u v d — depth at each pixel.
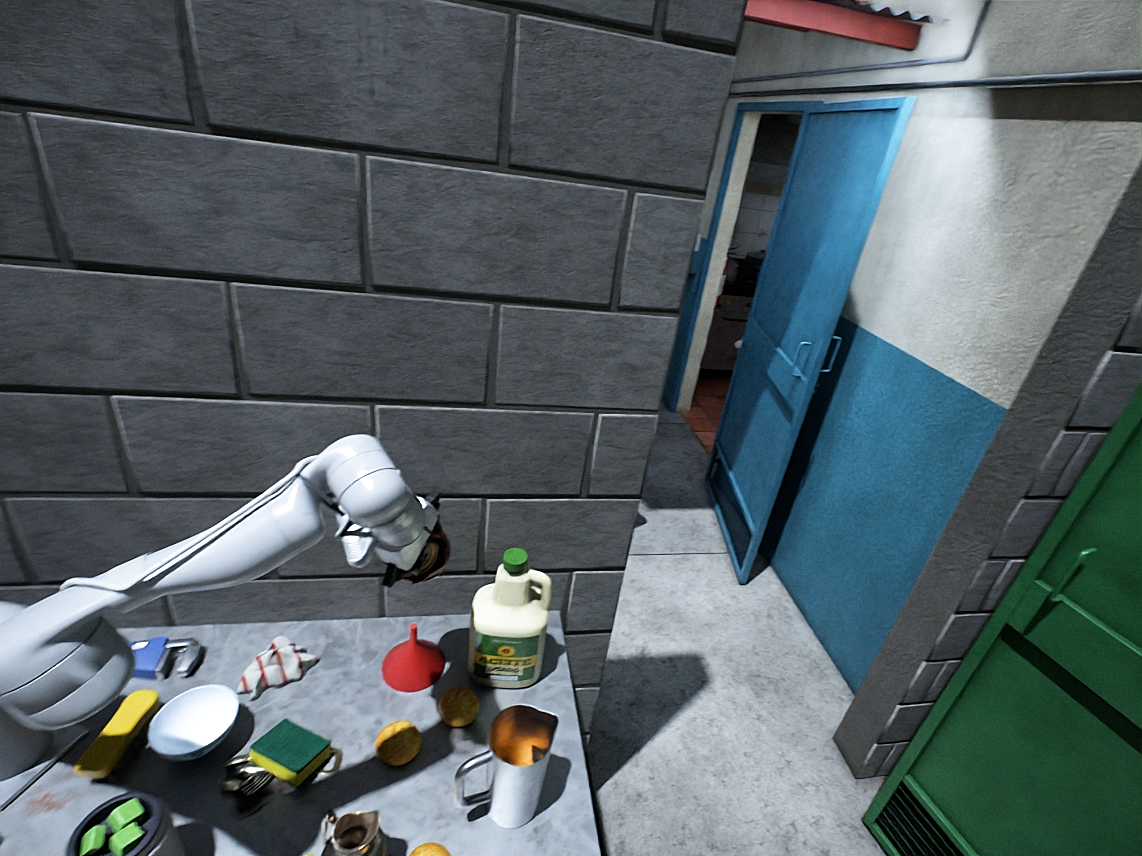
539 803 0.926
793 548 2.703
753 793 1.860
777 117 4.505
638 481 1.160
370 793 0.905
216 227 0.806
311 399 0.955
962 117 1.853
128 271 0.815
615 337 1.000
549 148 0.835
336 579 1.143
